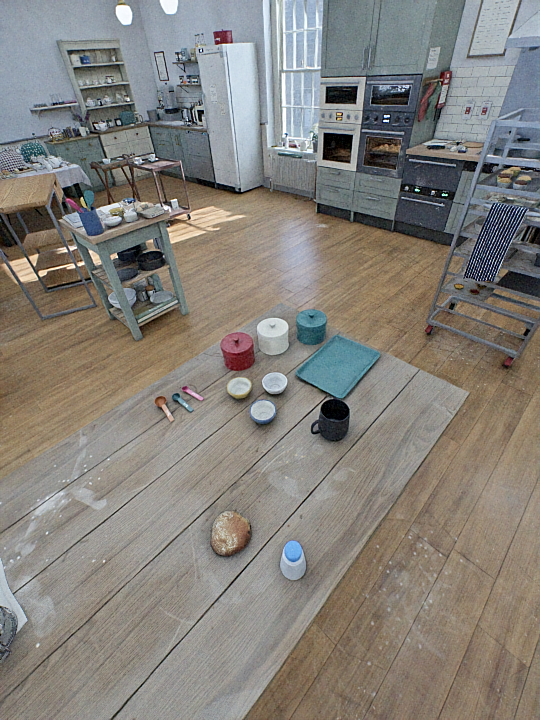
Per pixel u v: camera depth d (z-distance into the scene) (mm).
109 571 803
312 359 1299
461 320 2720
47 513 918
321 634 1304
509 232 1794
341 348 1352
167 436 1085
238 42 4861
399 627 1306
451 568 1442
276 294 3190
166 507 911
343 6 3241
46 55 5295
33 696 649
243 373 1281
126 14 4965
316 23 4212
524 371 2264
